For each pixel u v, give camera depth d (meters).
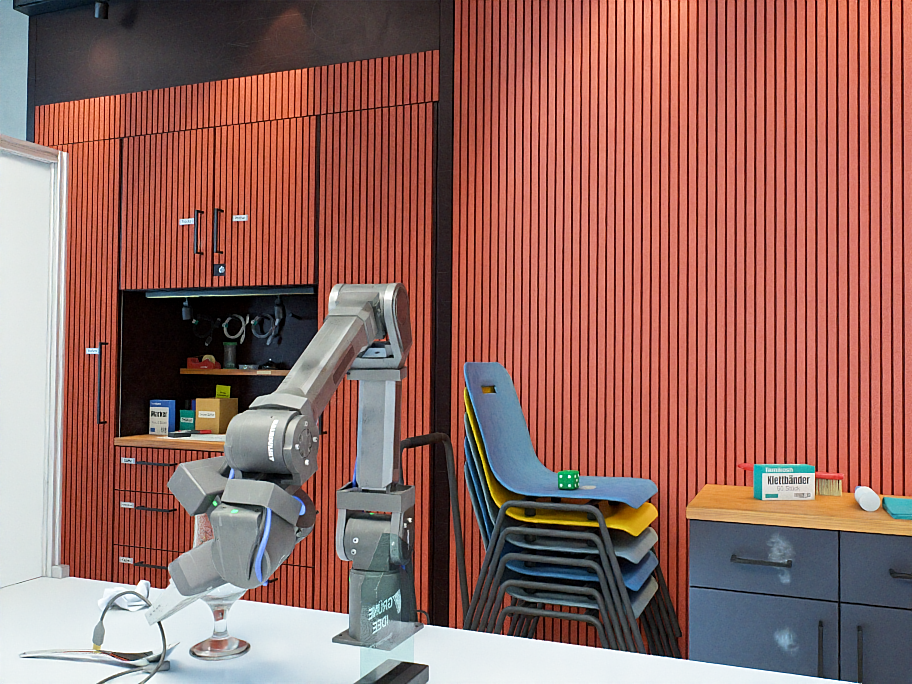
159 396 3.717
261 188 3.243
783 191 2.539
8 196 1.291
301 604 3.129
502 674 0.945
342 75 3.122
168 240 3.404
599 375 2.734
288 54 3.213
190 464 0.874
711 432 2.599
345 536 1.049
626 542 2.351
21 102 3.896
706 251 2.625
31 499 1.329
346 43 3.119
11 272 1.296
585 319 2.756
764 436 2.548
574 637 2.742
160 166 3.430
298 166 3.183
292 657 0.992
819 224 2.500
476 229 2.907
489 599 2.293
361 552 1.046
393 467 1.060
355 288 1.033
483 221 2.905
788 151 2.537
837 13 2.502
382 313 1.012
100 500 3.502
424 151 2.989
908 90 2.421
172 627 1.098
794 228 2.527
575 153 2.783
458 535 2.773
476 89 2.928
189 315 3.471
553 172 2.809
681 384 2.636
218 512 0.761
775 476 2.292
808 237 2.510
